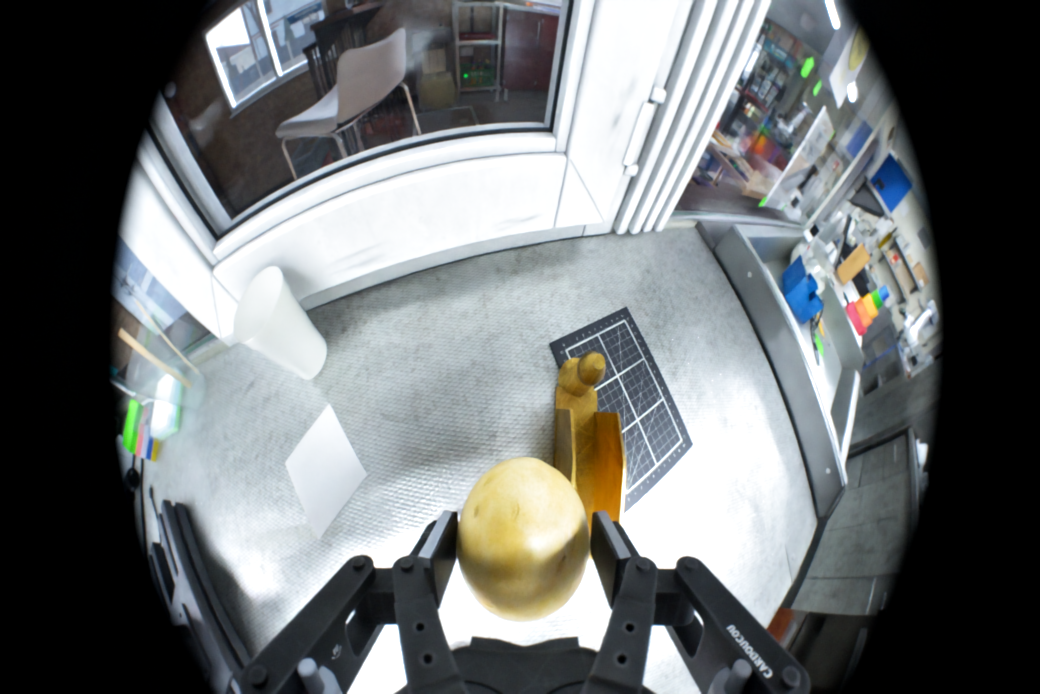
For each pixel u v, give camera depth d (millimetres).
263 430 192
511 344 282
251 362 218
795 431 284
